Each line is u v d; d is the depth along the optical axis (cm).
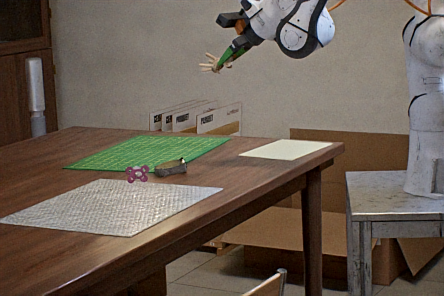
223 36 449.5
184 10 457.0
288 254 395.9
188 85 463.3
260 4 235.7
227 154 263.6
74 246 186.1
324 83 429.3
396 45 410.3
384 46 412.9
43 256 180.7
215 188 225.3
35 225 200.8
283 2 230.4
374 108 420.1
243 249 431.1
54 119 490.1
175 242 208.4
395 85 413.6
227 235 387.6
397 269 385.1
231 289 381.1
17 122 465.9
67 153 274.2
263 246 376.8
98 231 194.4
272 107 443.8
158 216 203.6
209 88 458.0
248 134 452.3
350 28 418.8
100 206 213.7
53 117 489.4
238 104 446.1
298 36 221.8
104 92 487.8
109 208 211.7
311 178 269.0
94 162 259.1
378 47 414.3
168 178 238.6
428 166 213.6
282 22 224.3
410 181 218.0
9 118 460.8
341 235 370.3
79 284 168.6
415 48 209.4
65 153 274.3
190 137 288.0
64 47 494.9
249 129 451.6
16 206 218.0
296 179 261.4
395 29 409.2
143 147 276.2
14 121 464.0
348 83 423.8
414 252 380.3
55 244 188.0
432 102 212.0
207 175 240.0
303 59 432.1
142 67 474.1
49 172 251.0
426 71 216.9
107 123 490.4
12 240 191.9
